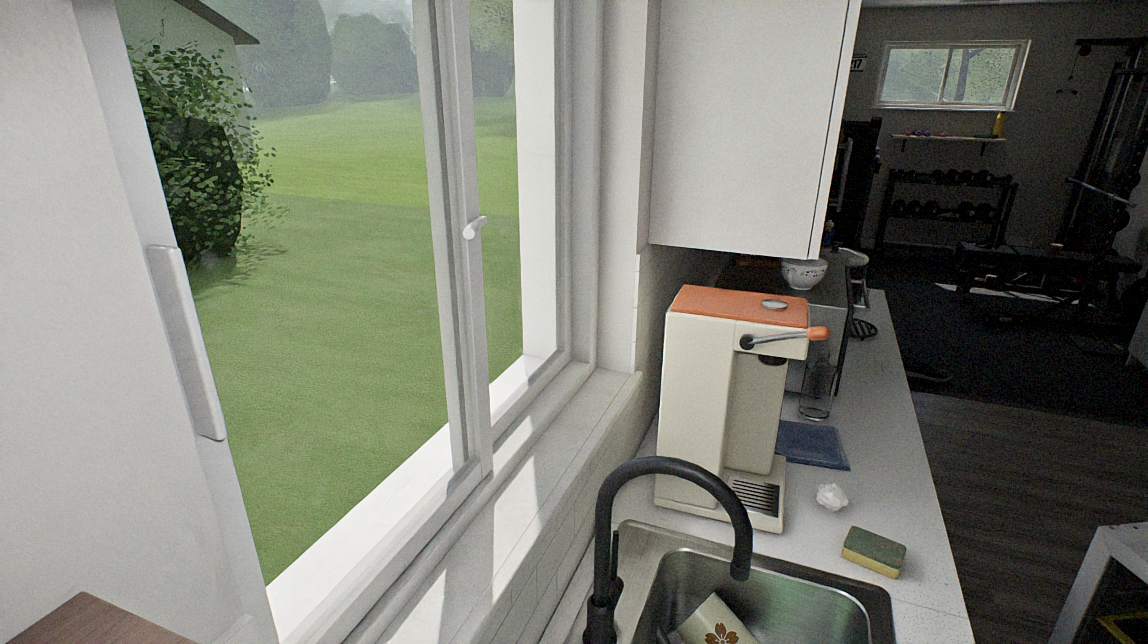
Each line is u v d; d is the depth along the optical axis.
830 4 0.972
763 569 1.057
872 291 2.444
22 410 0.253
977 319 4.581
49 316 0.257
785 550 1.102
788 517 1.184
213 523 0.350
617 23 1.017
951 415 3.287
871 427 1.492
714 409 1.080
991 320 4.400
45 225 0.251
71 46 0.250
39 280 0.252
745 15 1.022
